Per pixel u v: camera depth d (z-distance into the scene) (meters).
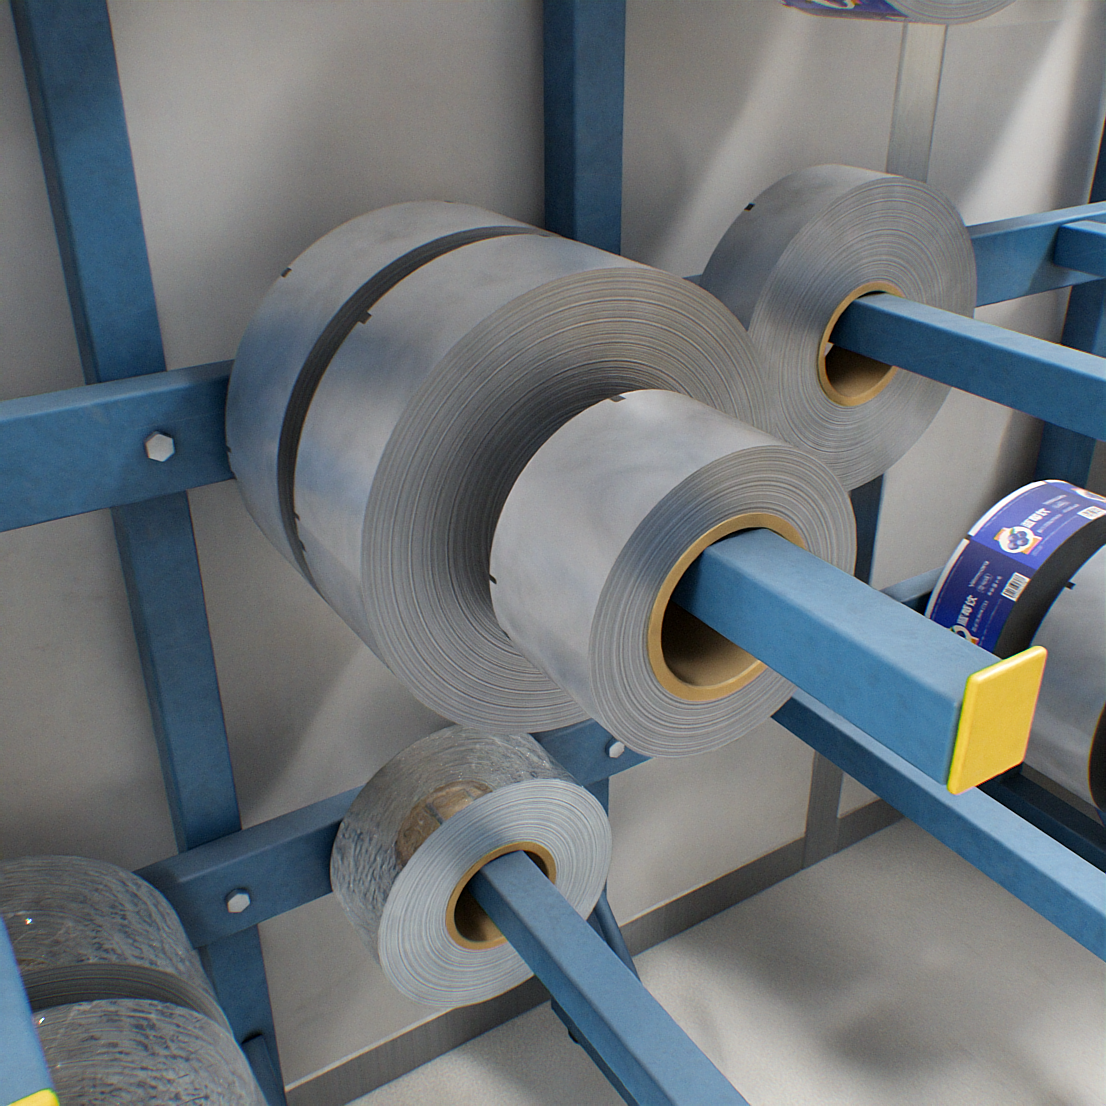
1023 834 0.834
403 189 0.776
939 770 0.405
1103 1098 1.102
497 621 0.591
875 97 0.965
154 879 0.794
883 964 1.246
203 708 0.783
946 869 1.372
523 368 0.540
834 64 0.929
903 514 1.207
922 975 1.233
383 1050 1.097
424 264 0.608
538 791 0.810
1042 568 1.052
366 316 0.572
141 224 0.642
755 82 0.895
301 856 0.839
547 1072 1.130
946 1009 1.194
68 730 0.798
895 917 1.305
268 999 0.918
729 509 0.489
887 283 0.827
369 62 0.731
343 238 0.643
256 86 0.700
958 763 0.397
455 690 0.594
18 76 0.632
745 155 0.917
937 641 0.424
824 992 1.214
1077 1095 1.105
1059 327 1.225
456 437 0.535
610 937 1.058
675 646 0.558
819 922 1.299
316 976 1.014
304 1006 1.020
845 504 0.529
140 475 0.666
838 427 0.861
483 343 0.523
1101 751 1.010
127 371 0.669
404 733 0.960
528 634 0.522
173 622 0.746
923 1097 1.104
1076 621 1.007
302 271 0.639
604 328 0.556
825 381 0.832
